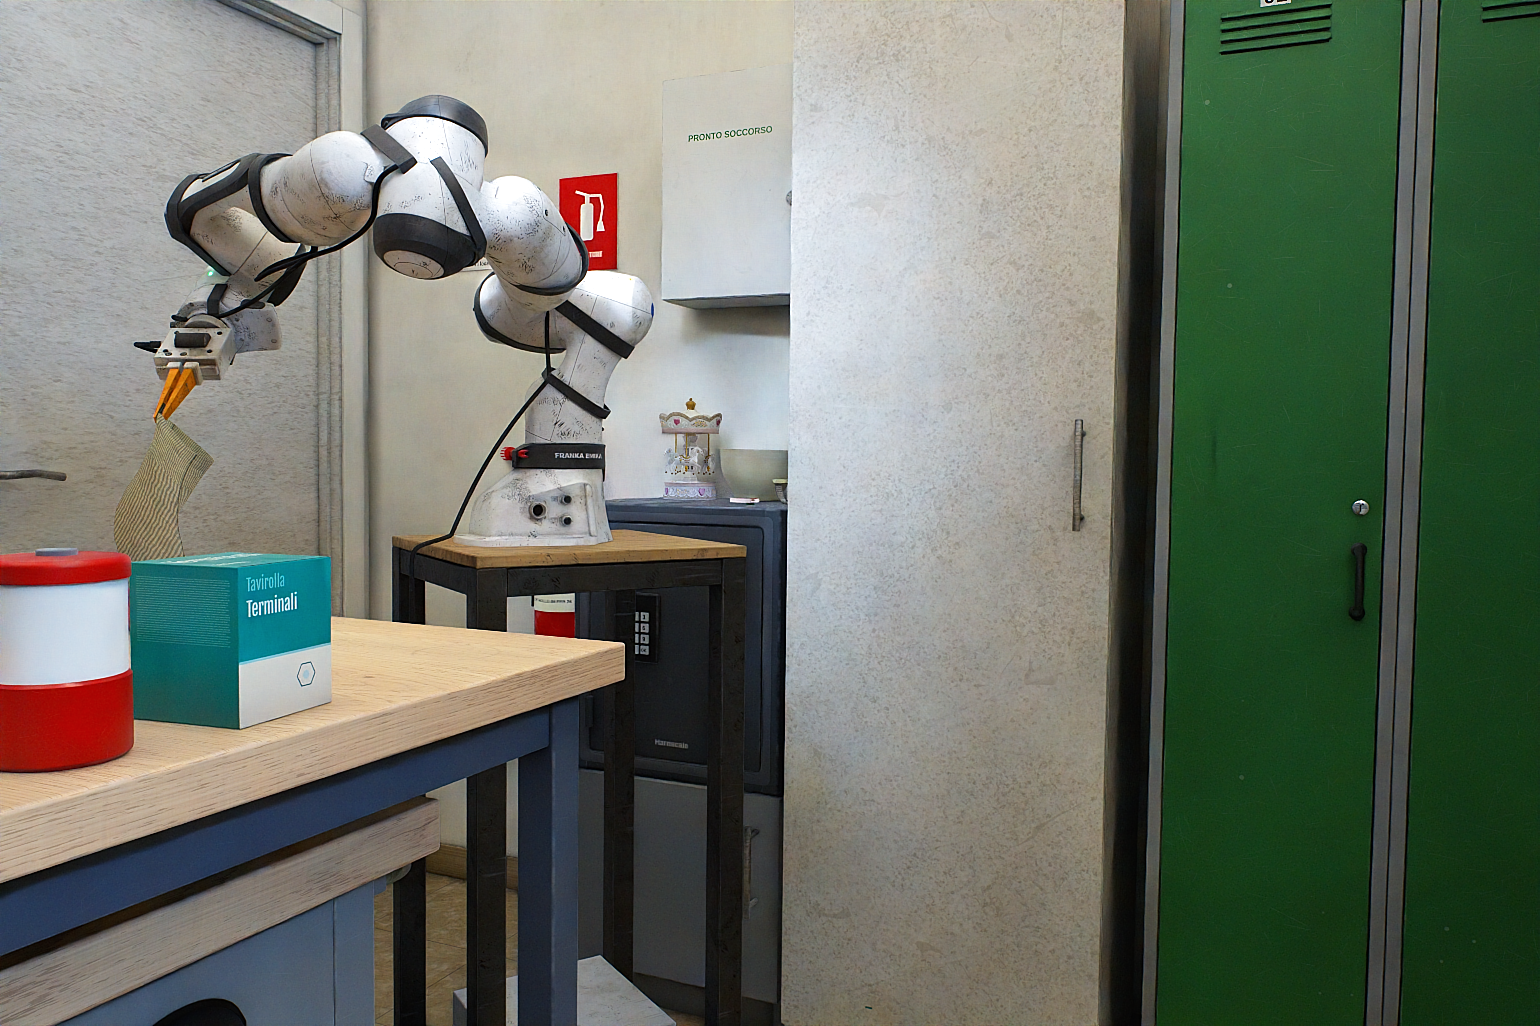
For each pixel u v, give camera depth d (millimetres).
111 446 2373
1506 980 1576
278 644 731
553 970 1013
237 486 2662
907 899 1896
